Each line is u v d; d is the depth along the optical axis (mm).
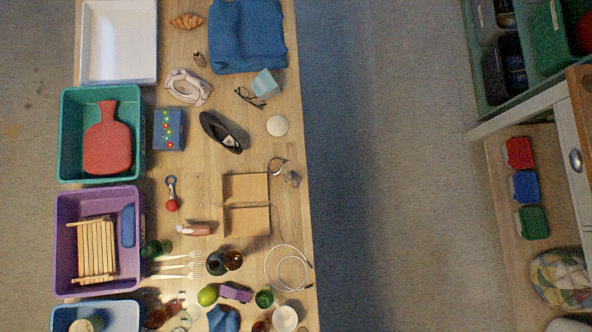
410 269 2080
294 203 1286
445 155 2200
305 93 2266
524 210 1912
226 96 1356
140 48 1384
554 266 1750
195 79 1320
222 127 1275
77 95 1284
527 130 2063
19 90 2261
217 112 1345
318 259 2088
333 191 2158
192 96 1321
